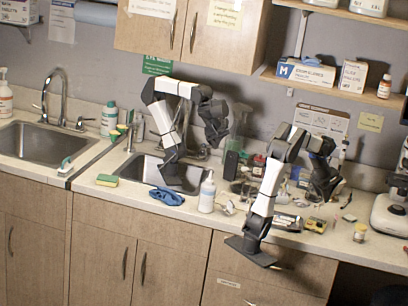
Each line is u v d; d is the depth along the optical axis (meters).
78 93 2.859
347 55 2.447
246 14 2.180
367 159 2.572
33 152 2.819
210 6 2.206
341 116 2.540
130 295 2.404
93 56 2.771
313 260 2.120
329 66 2.408
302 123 2.599
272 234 2.105
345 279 2.798
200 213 2.181
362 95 2.287
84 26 2.732
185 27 2.261
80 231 2.364
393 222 2.200
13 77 2.933
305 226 2.169
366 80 2.459
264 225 1.904
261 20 2.202
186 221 2.184
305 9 2.191
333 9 2.216
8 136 2.724
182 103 2.478
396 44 2.374
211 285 2.277
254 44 2.210
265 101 2.615
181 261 2.277
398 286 2.319
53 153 2.789
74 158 2.478
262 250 2.163
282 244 2.104
